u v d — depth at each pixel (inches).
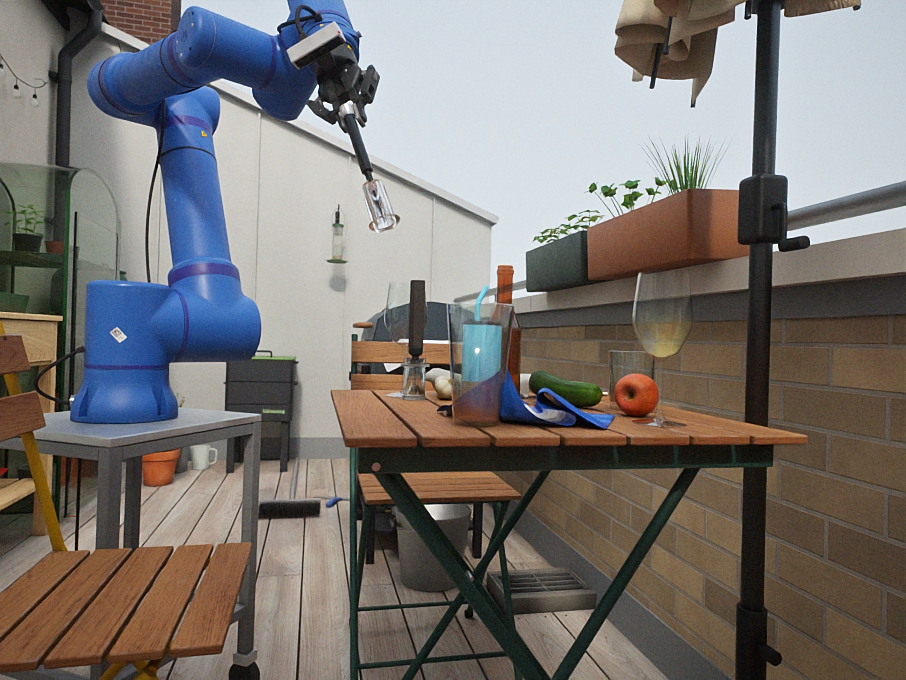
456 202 167.55
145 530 99.89
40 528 96.05
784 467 46.76
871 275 38.36
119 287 48.84
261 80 44.42
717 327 54.92
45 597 33.09
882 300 38.98
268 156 158.73
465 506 85.10
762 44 43.00
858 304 40.66
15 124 125.04
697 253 51.16
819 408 43.73
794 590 45.51
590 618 32.27
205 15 40.81
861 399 40.46
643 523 66.01
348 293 163.30
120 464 42.60
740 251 52.06
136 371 49.39
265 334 158.64
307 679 58.19
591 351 79.49
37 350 90.80
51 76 139.73
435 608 74.10
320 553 91.54
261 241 158.38
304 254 160.77
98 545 42.01
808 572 44.30
